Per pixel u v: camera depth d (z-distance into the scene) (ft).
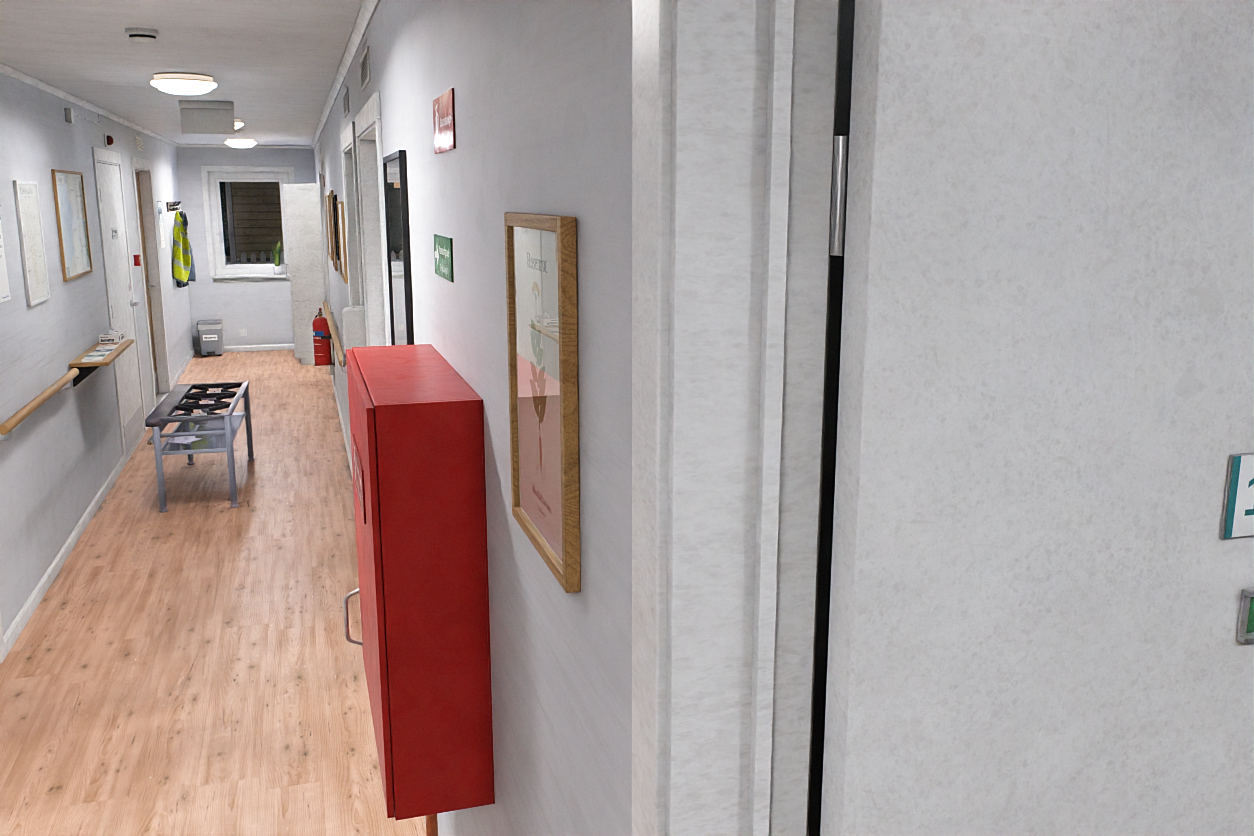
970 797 2.973
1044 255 2.693
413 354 7.096
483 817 6.497
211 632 14.645
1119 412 2.866
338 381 29.033
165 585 16.411
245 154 39.768
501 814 5.799
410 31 7.657
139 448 25.311
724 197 2.563
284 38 12.934
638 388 2.802
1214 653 3.153
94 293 21.653
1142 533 2.975
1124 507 2.936
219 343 39.777
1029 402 2.768
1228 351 2.940
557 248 3.506
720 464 2.701
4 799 10.589
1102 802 3.133
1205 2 2.691
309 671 13.447
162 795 10.662
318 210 36.898
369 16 10.744
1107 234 2.739
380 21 9.934
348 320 14.663
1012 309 2.696
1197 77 2.729
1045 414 2.792
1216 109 2.767
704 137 2.518
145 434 26.797
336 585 16.418
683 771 2.848
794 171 2.605
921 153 2.530
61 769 11.144
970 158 2.573
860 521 2.682
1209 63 2.731
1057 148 2.642
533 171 4.051
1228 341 2.933
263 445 25.628
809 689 2.921
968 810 2.980
